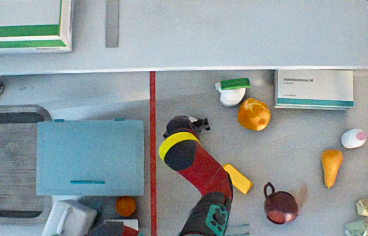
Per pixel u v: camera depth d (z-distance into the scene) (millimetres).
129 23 858
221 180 1181
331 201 1495
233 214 1496
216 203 1077
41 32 755
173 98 1549
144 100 1550
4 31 757
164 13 860
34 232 1498
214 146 1526
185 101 1547
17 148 1707
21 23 758
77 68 849
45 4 762
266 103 1542
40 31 756
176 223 1495
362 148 1516
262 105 1494
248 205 1499
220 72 1558
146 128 1538
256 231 1487
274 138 1526
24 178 1692
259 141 1525
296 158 1516
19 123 1719
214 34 852
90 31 858
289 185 1505
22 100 1558
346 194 1497
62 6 776
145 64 847
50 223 1338
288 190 1503
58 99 1556
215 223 1011
